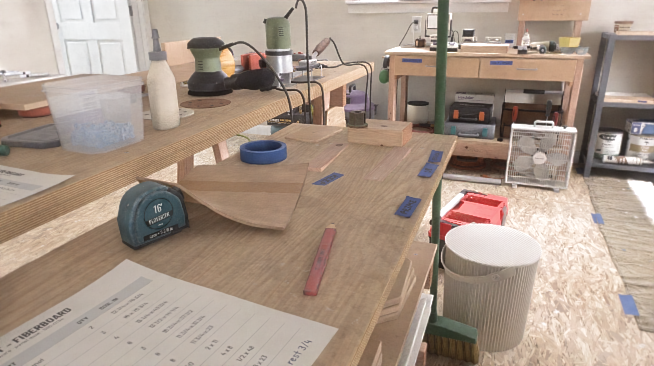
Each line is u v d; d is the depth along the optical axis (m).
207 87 1.283
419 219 0.692
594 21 3.152
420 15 3.524
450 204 2.196
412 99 3.749
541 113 3.113
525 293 1.532
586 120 3.318
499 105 3.534
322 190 0.794
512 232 1.678
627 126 3.136
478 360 1.538
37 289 0.523
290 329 0.452
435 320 1.503
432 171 0.871
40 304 0.496
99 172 0.707
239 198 0.753
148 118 1.042
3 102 1.042
